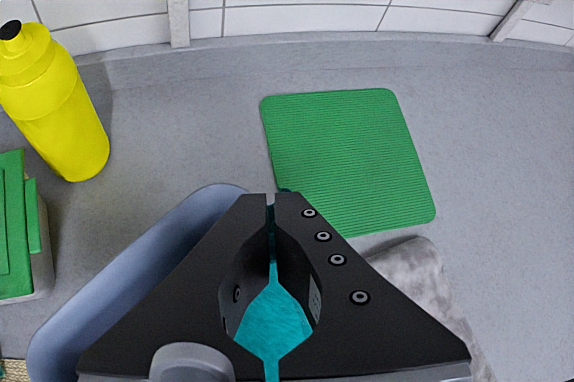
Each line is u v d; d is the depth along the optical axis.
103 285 0.259
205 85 0.487
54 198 0.406
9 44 0.235
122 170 0.431
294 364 0.080
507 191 0.508
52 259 0.383
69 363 0.267
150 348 0.083
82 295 0.251
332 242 0.117
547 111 0.582
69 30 0.376
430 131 0.518
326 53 0.491
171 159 0.445
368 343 0.084
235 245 0.117
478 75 0.576
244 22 0.439
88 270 0.387
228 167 0.453
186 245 0.308
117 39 0.413
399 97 0.530
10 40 0.232
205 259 0.112
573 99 0.612
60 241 0.392
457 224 0.476
